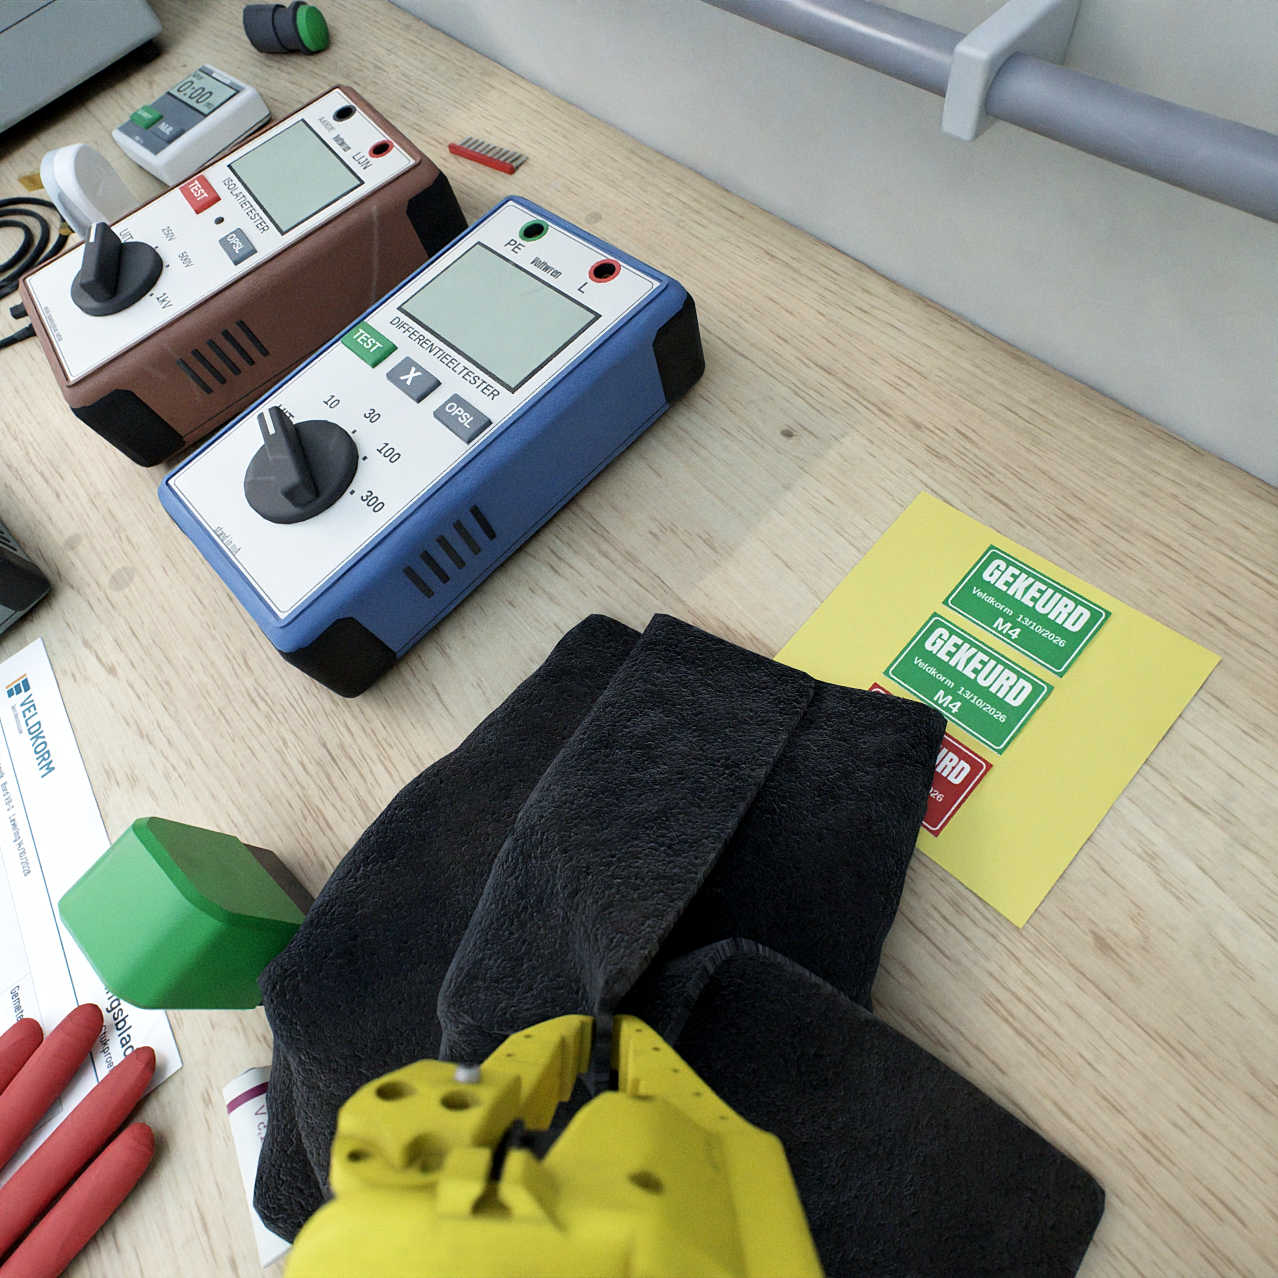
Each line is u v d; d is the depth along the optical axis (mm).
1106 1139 199
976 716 249
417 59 501
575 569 307
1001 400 301
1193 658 244
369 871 235
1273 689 237
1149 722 239
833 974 206
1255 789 226
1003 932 223
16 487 399
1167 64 210
